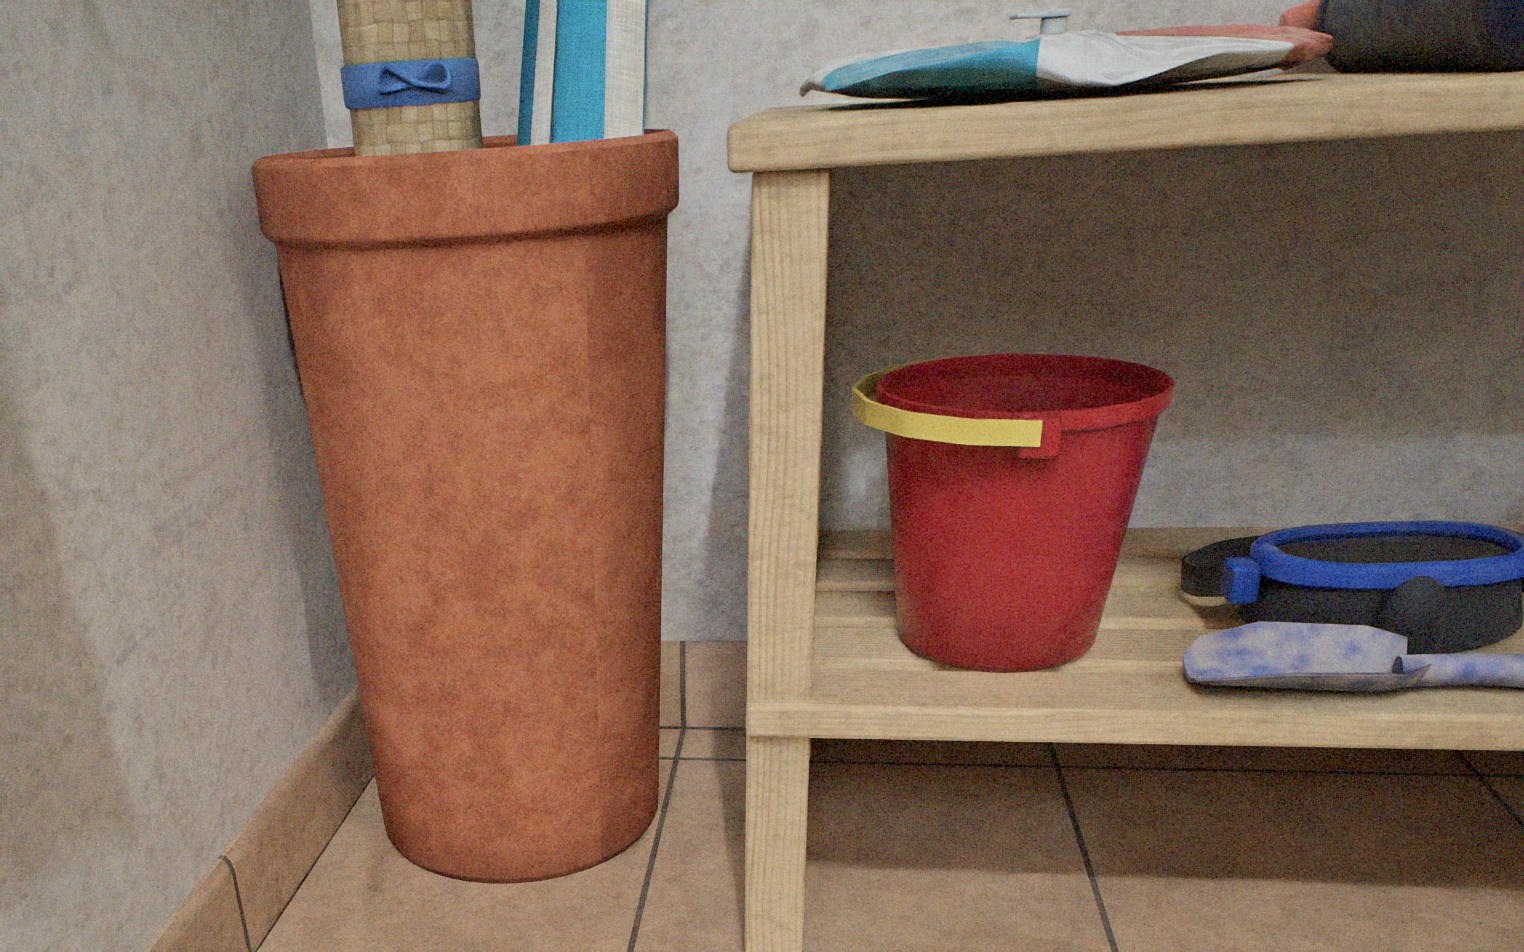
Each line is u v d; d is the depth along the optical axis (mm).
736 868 969
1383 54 728
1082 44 628
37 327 645
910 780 1073
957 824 1006
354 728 1085
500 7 940
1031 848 969
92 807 711
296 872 974
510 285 755
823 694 783
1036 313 980
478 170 717
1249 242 935
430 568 845
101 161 696
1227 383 982
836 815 1030
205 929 831
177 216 778
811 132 626
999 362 841
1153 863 942
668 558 1118
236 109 849
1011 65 630
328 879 990
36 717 657
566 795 936
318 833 1015
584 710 910
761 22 919
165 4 755
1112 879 927
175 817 804
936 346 1002
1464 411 965
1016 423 690
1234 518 1027
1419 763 1048
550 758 917
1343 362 962
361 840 1039
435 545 836
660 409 880
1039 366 836
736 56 931
